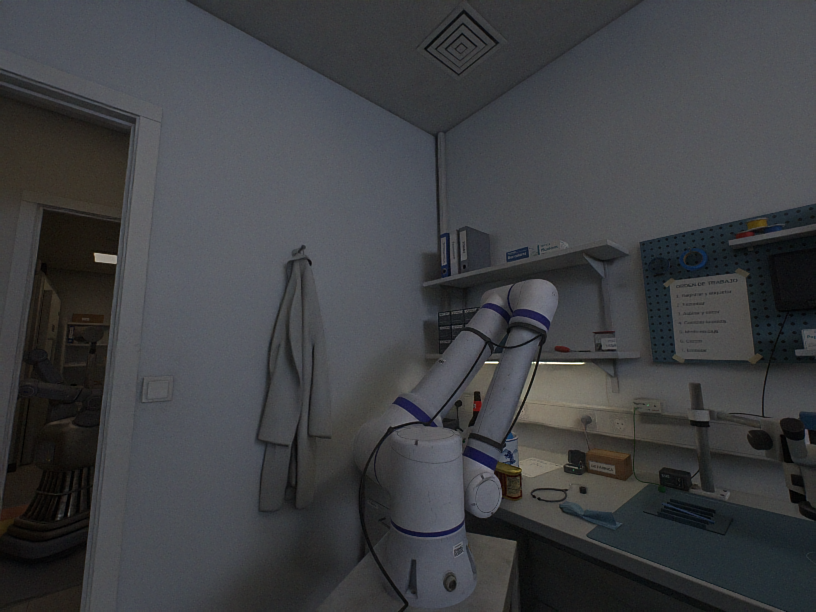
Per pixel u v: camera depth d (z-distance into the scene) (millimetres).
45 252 4639
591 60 1566
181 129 1326
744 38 1174
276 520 1382
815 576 679
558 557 1445
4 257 1817
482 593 668
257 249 1459
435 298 2119
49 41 1110
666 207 1305
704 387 1181
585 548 825
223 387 1316
